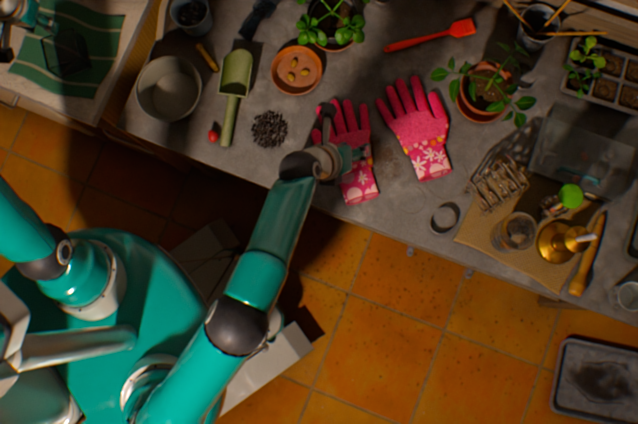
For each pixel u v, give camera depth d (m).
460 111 1.605
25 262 1.321
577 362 2.244
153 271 1.509
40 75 1.701
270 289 1.099
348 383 2.304
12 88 1.703
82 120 1.666
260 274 1.098
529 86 1.623
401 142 1.608
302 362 2.335
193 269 2.291
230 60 1.679
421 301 2.347
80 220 2.528
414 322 2.332
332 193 1.607
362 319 2.351
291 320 2.373
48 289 1.393
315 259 2.416
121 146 2.582
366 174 1.599
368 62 1.675
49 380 1.448
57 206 2.549
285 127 1.655
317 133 1.630
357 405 2.284
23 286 1.525
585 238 1.310
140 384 1.346
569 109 1.601
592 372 2.231
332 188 1.609
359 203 1.595
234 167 1.643
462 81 1.557
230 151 1.654
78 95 1.678
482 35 1.665
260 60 1.702
